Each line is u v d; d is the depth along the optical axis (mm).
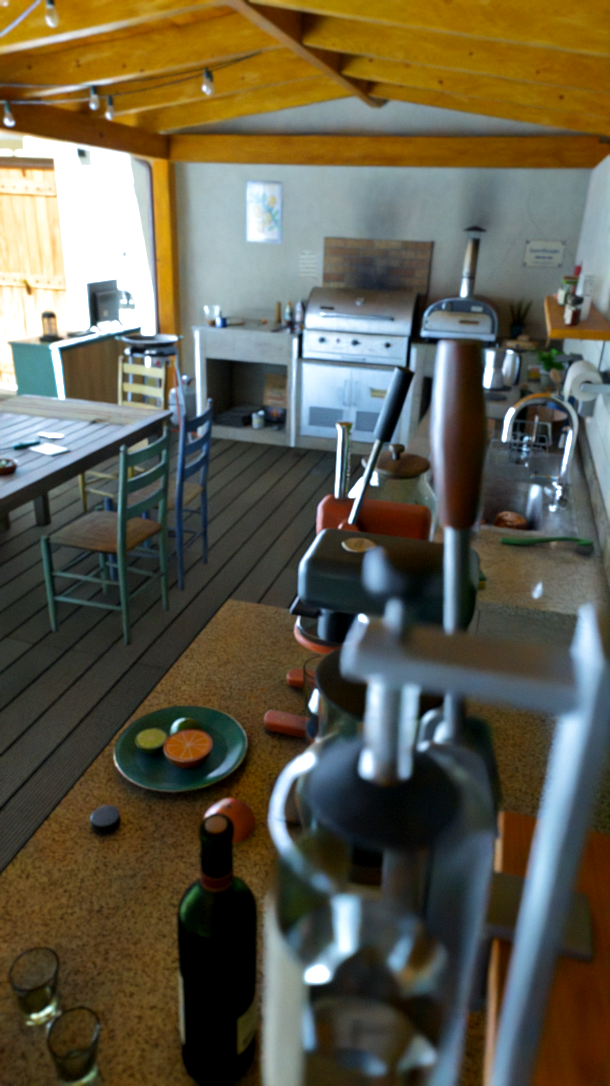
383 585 208
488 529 2177
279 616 1606
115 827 1036
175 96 4698
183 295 6582
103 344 5924
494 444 2943
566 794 210
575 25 2715
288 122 5828
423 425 3288
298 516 4679
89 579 3139
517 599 1784
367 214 5915
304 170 5923
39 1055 767
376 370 5682
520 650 221
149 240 6305
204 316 6601
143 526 3284
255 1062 766
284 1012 259
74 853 1000
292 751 1202
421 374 5596
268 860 999
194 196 6235
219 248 6339
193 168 6153
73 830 1037
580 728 201
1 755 2562
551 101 4170
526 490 2599
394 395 991
